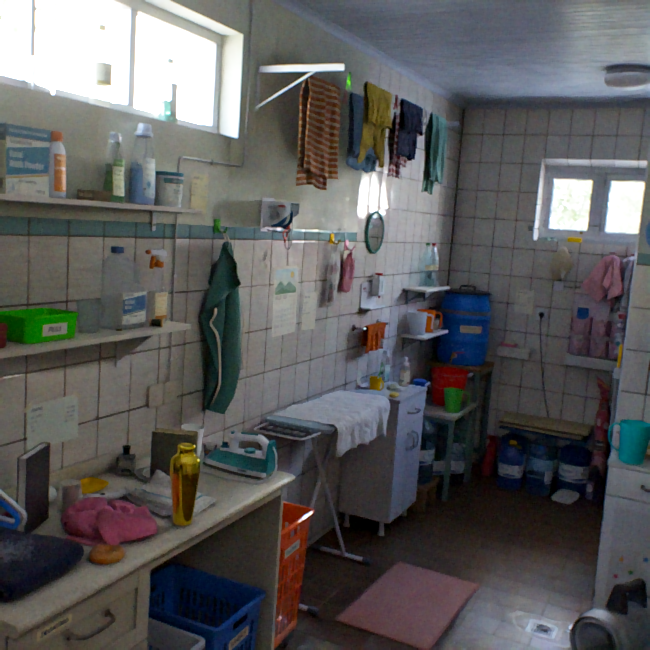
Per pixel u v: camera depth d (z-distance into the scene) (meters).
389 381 4.888
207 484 2.632
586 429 5.464
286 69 3.213
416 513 4.924
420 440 4.819
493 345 5.915
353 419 3.671
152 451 2.527
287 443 3.929
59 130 2.344
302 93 3.332
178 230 2.919
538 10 3.312
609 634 3.211
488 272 5.883
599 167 5.578
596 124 5.457
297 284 3.816
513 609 3.765
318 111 3.402
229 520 2.503
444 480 5.164
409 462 4.677
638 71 4.255
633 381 3.771
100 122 2.492
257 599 2.774
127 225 2.662
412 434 4.664
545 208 5.765
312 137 3.399
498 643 3.446
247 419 3.543
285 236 3.655
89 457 2.633
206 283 3.124
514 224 5.766
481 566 4.218
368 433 3.811
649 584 3.511
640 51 3.910
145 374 2.846
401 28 3.762
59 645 1.847
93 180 2.494
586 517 5.078
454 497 5.269
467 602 3.800
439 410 5.243
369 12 3.515
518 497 5.364
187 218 2.960
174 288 2.925
